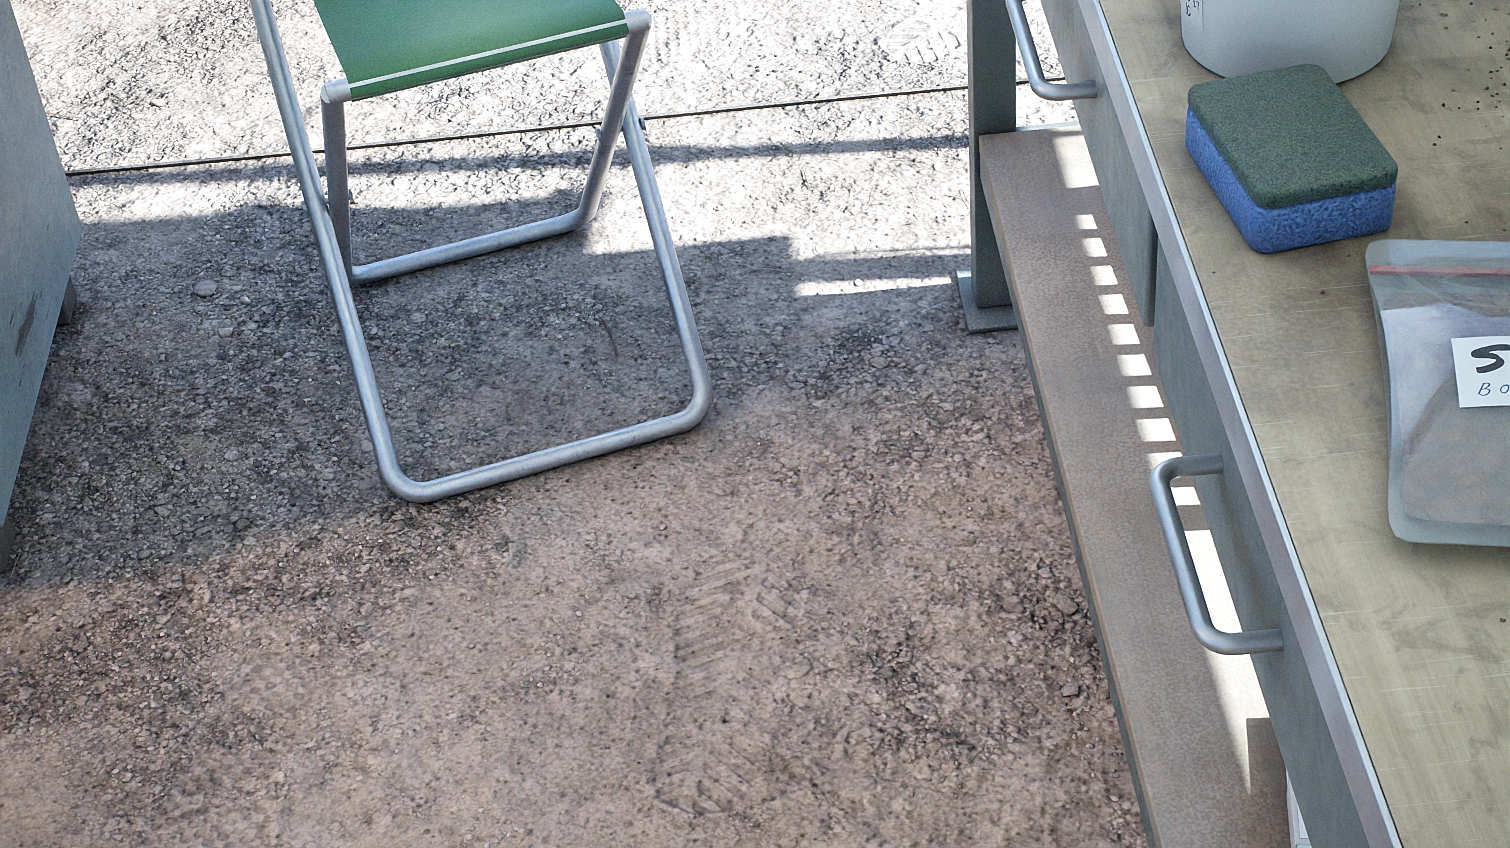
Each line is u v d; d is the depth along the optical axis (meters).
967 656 1.963
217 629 2.053
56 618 2.078
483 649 2.010
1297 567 0.878
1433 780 0.795
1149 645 1.667
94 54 2.827
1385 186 1.014
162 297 2.437
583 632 2.017
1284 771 1.571
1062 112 2.582
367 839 1.858
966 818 1.830
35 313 2.225
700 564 2.071
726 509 2.124
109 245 2.516
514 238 2.451
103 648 2.045
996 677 1.942
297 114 2.140
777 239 2.438
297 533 2.141
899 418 2.204
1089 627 1.979
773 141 2.576
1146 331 1.940
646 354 2.306
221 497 2.187
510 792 1.885
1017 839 1.811
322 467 2.210
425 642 2.022
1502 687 0.824
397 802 1.885
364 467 2.206
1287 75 1.075
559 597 2.052
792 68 2.690
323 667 2.007
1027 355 1.985
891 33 2.734
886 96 2.632
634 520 2.122
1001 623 1.990
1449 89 1.114
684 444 2.198
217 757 1.936
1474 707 0.818
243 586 2.092
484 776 1.900
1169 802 1.557
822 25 2.760
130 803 1.905
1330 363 0.966
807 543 2.082
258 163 2.619
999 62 2.135
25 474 2.233
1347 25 1.099
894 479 2.139
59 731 1.972
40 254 2.260
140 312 2.417
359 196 2.554
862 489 2.132
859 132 2.579
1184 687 1.635
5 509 2.078
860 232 2.437
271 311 2.405
